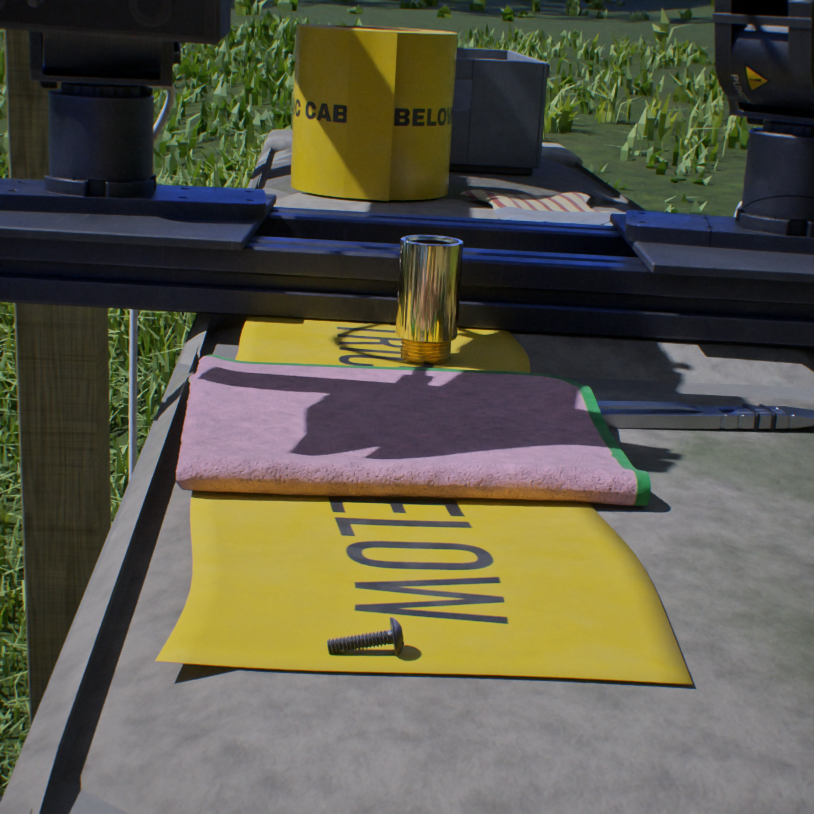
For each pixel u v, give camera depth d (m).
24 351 1.655
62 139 0.884
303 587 0.472
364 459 0.571
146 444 0.656
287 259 0.843
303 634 0.438
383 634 0.426
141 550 0.534
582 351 0.840
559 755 0.379
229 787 0.363
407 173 1.361
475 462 0.563
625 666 0.429
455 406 0.656
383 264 0.844
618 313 0.849
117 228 0.840
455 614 0.458
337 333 0.824
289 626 0.443
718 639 0.455
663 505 0.574
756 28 0.861
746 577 0.505
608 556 0.513
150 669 0.431
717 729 0.398
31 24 0.613
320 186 1.369
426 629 0.446
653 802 0.367
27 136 1.568
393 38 1.313
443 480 0.554
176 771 0.372
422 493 0.556
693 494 0.589
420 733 0.386
